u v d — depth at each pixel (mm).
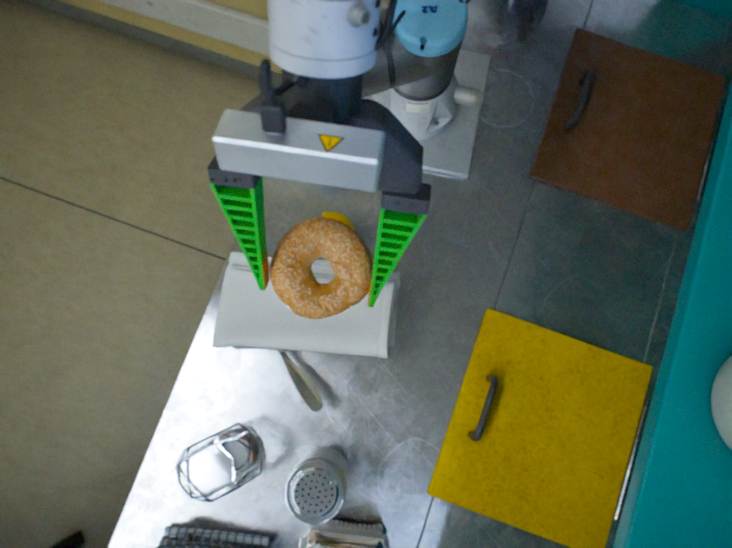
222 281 744
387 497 695
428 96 686
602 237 762
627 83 799
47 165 1663
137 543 681
